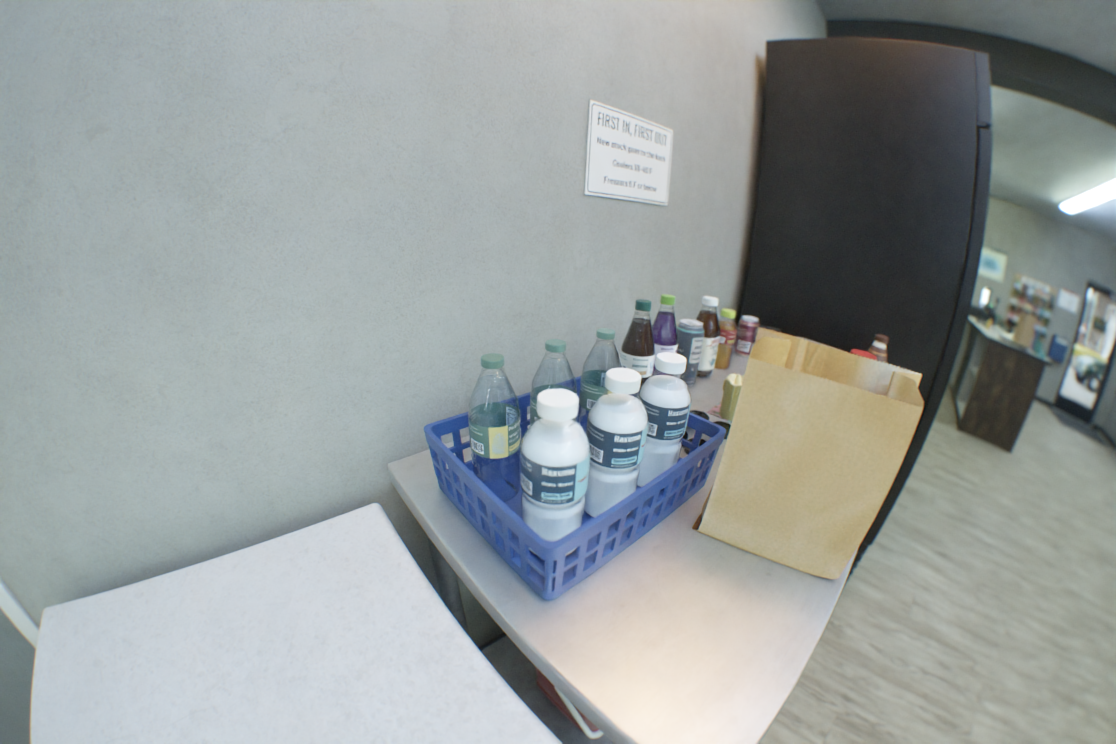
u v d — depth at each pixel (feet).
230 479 1.507
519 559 1.423
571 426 1.349
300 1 0.987
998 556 3.902
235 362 1.413
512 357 2.530
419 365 2.097
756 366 1.289
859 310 3.334
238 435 1.498
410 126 1.600
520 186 2.137
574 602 1.263
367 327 1.825
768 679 0.933
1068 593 2.471
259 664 0.933
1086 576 2.485
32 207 0.503
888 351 3.178
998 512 4.894
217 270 1.244
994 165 7.436
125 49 0.557
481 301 2.236
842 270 3.376
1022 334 6.849
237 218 1.234
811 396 1.193
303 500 1.824
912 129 2.378
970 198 2.163
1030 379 6.184
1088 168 3.373
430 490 1.776
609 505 1.580
